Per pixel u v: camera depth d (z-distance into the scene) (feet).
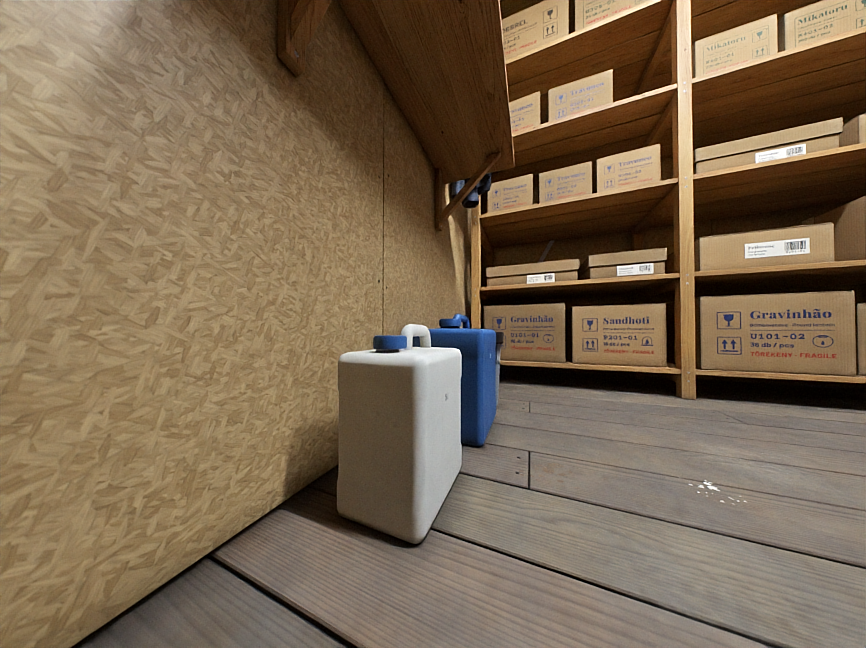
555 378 4.498
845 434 2.041
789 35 2.950
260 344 1.075
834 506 1.185
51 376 0.606
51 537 0.605
